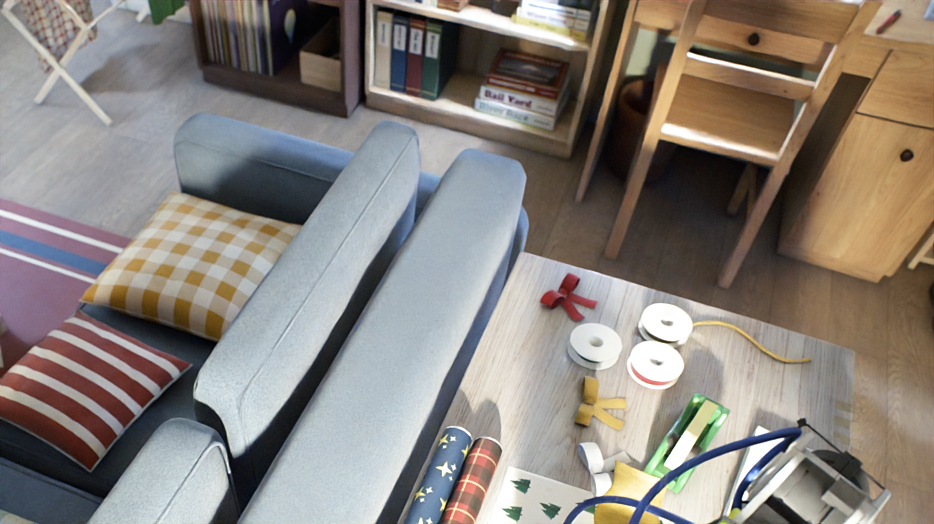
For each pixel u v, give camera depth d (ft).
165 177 8.826
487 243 4.446
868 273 8.091
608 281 4.550
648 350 4.146
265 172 5.846
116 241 8.147
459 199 4.595
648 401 4.030
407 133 4.774
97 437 4.731
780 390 4.098
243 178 5.938
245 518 3.335
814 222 7.751
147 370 5.030
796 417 3.995
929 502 6.540
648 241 8.402
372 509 3.539
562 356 4.198
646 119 8.197
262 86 9.715
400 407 3.704
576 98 9.510
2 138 9.205
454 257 4.299
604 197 8.825
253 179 5.908
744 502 2.212
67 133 9.282
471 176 4.726
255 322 3.798
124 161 8.981
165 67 10.187
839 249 7.855
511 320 4.346
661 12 6.848
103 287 5.415
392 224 4.709
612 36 8.836
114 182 8.751
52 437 4.749
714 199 8.868
